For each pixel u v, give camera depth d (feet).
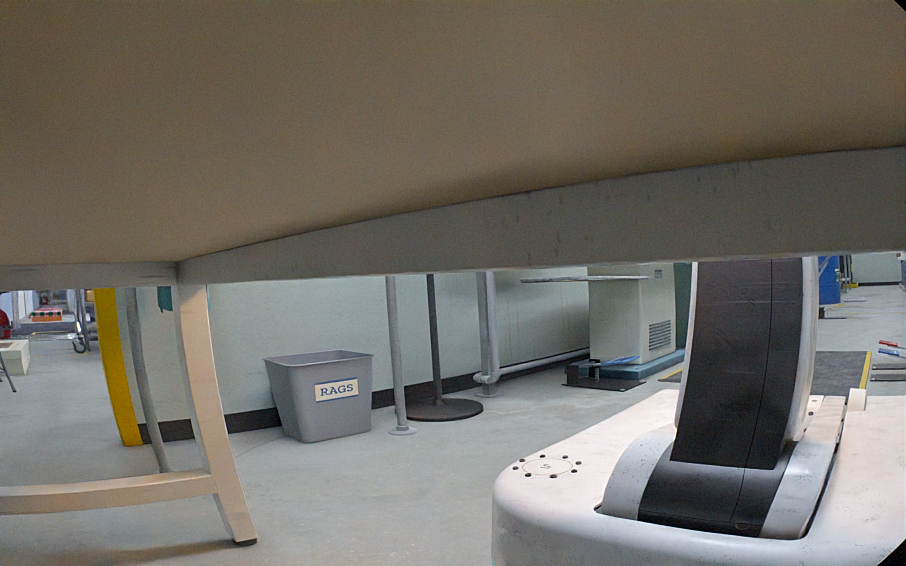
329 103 0.369
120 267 2.283
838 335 8.941
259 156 0.519
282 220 1.096
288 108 0.371
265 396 5.503
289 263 1.465
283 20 0.219
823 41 0.203
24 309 23.999
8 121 0.274
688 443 1.198
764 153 0.522
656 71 0.301
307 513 3.143
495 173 0.686
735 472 1.057
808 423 1.902
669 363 7.948
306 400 4.887
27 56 0.185
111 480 2.178
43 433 4.301
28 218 0.720
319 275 1.337
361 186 0.745
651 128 0.451
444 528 2.913
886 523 0.685
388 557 2.486
